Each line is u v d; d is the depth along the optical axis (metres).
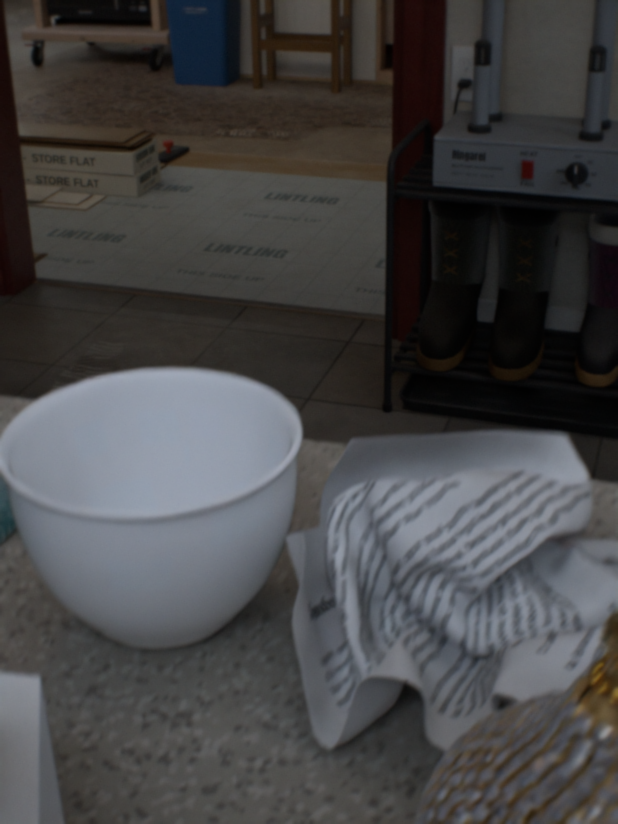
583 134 2.167
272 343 2.765
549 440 0.384
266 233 3.454
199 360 2.689
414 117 2.516
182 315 2.924
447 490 0.330
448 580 0.335
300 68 5.310
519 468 0.388
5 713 0.246
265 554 0.333
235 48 5.256
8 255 3.014
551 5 2.338
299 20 5.213
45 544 0.320
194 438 0.385
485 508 0.331
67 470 0.372
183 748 0.314
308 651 0.321
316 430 2.384
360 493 0.343
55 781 0.271
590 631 0.298
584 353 2.313
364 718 0.308
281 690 0.334
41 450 0.362
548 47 2.376
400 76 2.498
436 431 2.371
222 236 3.438
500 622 0.330
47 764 0.255
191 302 2.998
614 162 2.131
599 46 2.100
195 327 2.856
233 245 3.367
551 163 2.168
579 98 2.402
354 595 0.331
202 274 3.167
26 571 0.388
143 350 2.743
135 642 0.343
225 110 4.835
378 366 2.644
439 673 0.331
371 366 2.645
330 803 0.296
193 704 0.329
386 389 2.424
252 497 0.318
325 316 2.902
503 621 0.330
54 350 2.752
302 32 5.233
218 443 0.382
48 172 3.849
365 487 0.342
